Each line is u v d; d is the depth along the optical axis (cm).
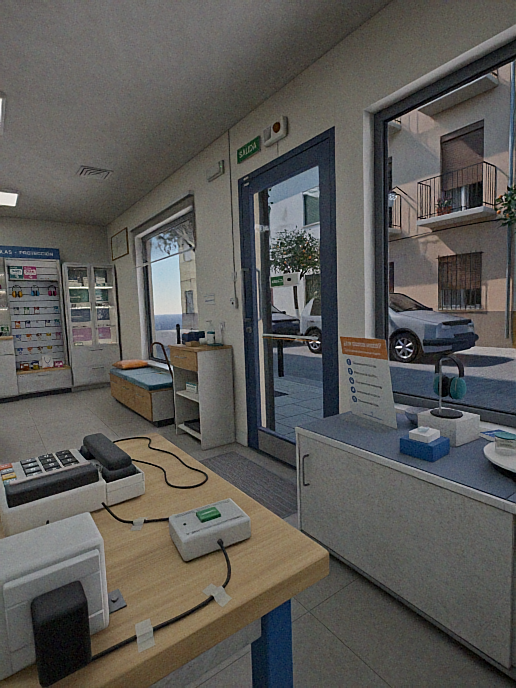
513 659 110.5
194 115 279.5
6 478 63.8
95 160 354.9
